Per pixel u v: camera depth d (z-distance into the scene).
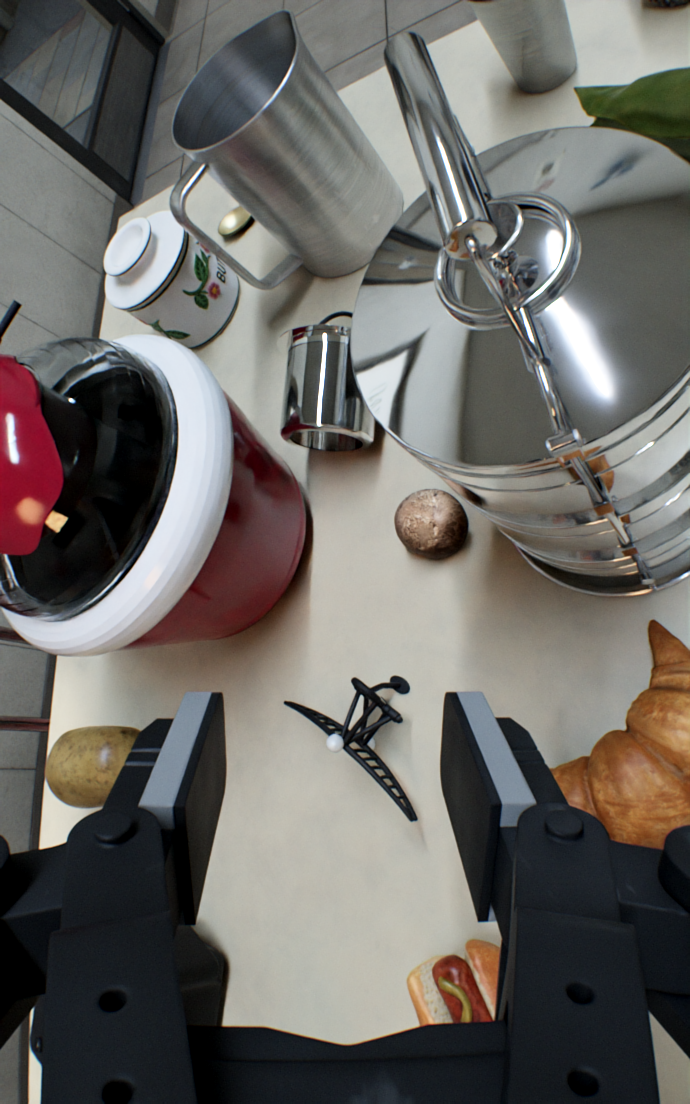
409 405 0.238
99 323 2.019
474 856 0.101
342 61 1.860
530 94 0.505
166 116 2.331
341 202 0.492
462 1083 0.053
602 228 0.208
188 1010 0.418
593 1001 0.055
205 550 0.372
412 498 0.430
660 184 0.207
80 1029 0.051
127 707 0.570
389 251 0.264
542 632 0.397
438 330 0.232
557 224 0.212
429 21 1.707
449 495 0.424
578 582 0.383
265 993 0.431
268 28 0.450
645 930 0.078
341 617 0.476
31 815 1.581
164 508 0.365
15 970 0.077
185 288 0.577
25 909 0.076
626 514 0.261
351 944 0.409
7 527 0.335
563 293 0.208
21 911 0.075
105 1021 0.052
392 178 0.534
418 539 0.426
